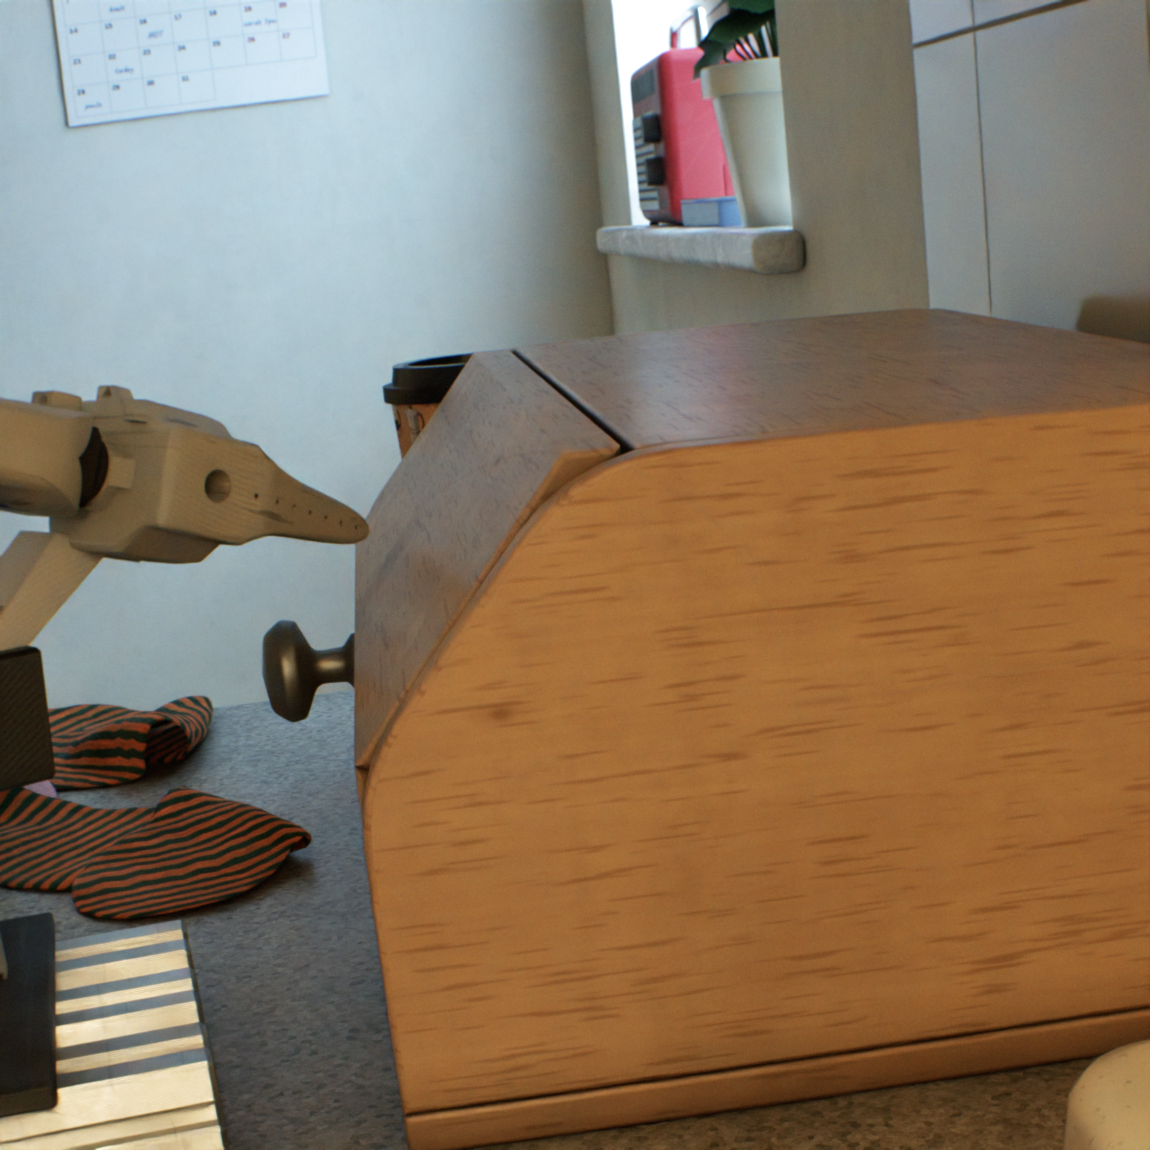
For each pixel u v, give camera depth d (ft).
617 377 2.083
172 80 7.007
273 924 2.202
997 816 1.606
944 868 1.614
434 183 7.286
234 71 7.030
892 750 1.575
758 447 1.483
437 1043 1.600
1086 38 2.297
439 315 7.449
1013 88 2.588
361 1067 1.814
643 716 1.537
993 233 2.775
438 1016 1.593
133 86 6.993
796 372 1.967
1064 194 2.465
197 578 7.637
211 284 7.287
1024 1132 1.578
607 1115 1.642
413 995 1.584
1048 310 2.597
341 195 7.251
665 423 1.634
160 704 7.775
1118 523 1.541
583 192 7.375
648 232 5.560
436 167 7.268
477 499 1.787
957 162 2.888
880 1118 1.626
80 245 7.168
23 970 1.792
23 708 1.941
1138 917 1.655
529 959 1.588
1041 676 1.573
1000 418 1.503
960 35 2.773
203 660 7.744
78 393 7.343
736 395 1.801
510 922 1.576
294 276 7.323
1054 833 1.619
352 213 7.279
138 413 1.904
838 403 1.670
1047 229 2.550
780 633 1.531
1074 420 1.510
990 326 2.346
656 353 2.346
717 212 5.523
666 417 1.676
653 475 1.478
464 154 7.267
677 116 5.418
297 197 7.230
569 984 1.600
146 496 1.896
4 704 1.923
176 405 7.413
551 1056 1.618
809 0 3.733
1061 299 2.541
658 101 5.445
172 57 6.980
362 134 7.189
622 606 1.507
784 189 4.527
